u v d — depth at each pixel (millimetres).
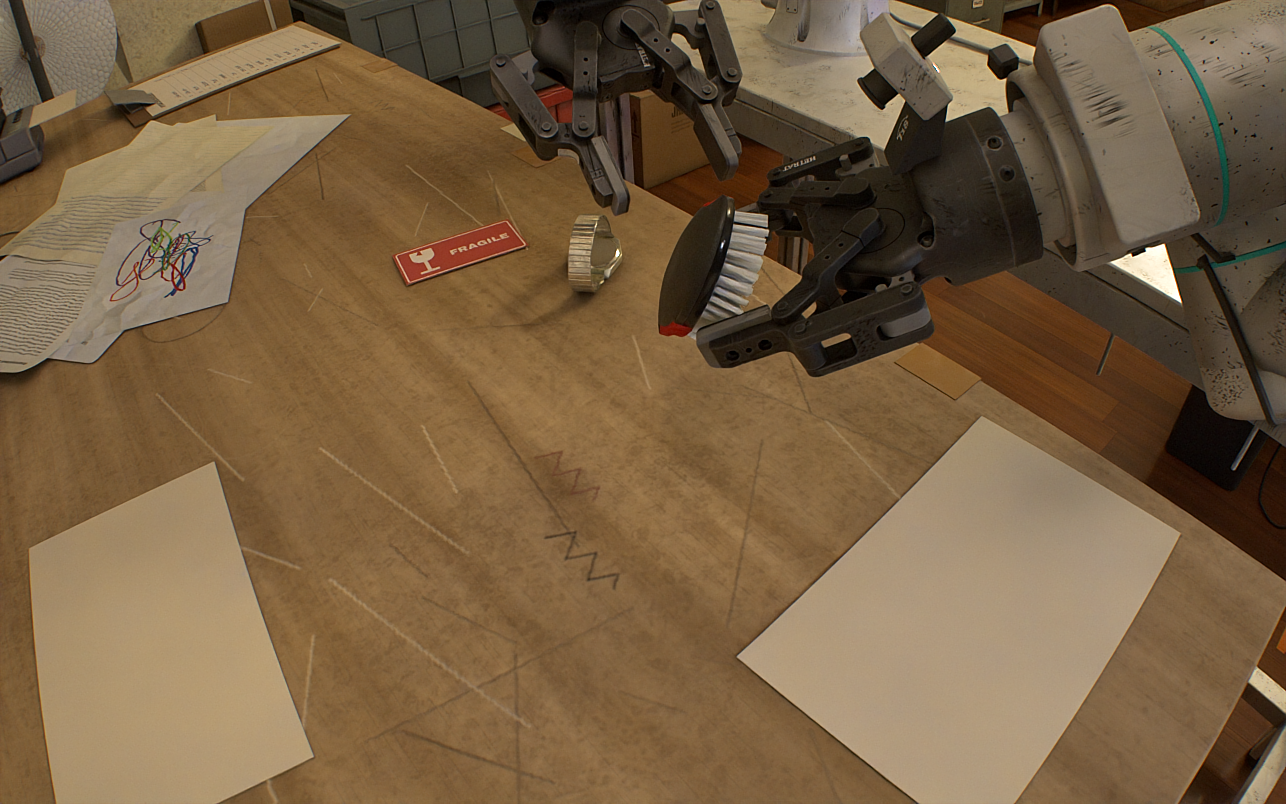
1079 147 292
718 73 422
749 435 462
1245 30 266
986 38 903
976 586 374
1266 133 267
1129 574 370
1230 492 1333
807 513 417
